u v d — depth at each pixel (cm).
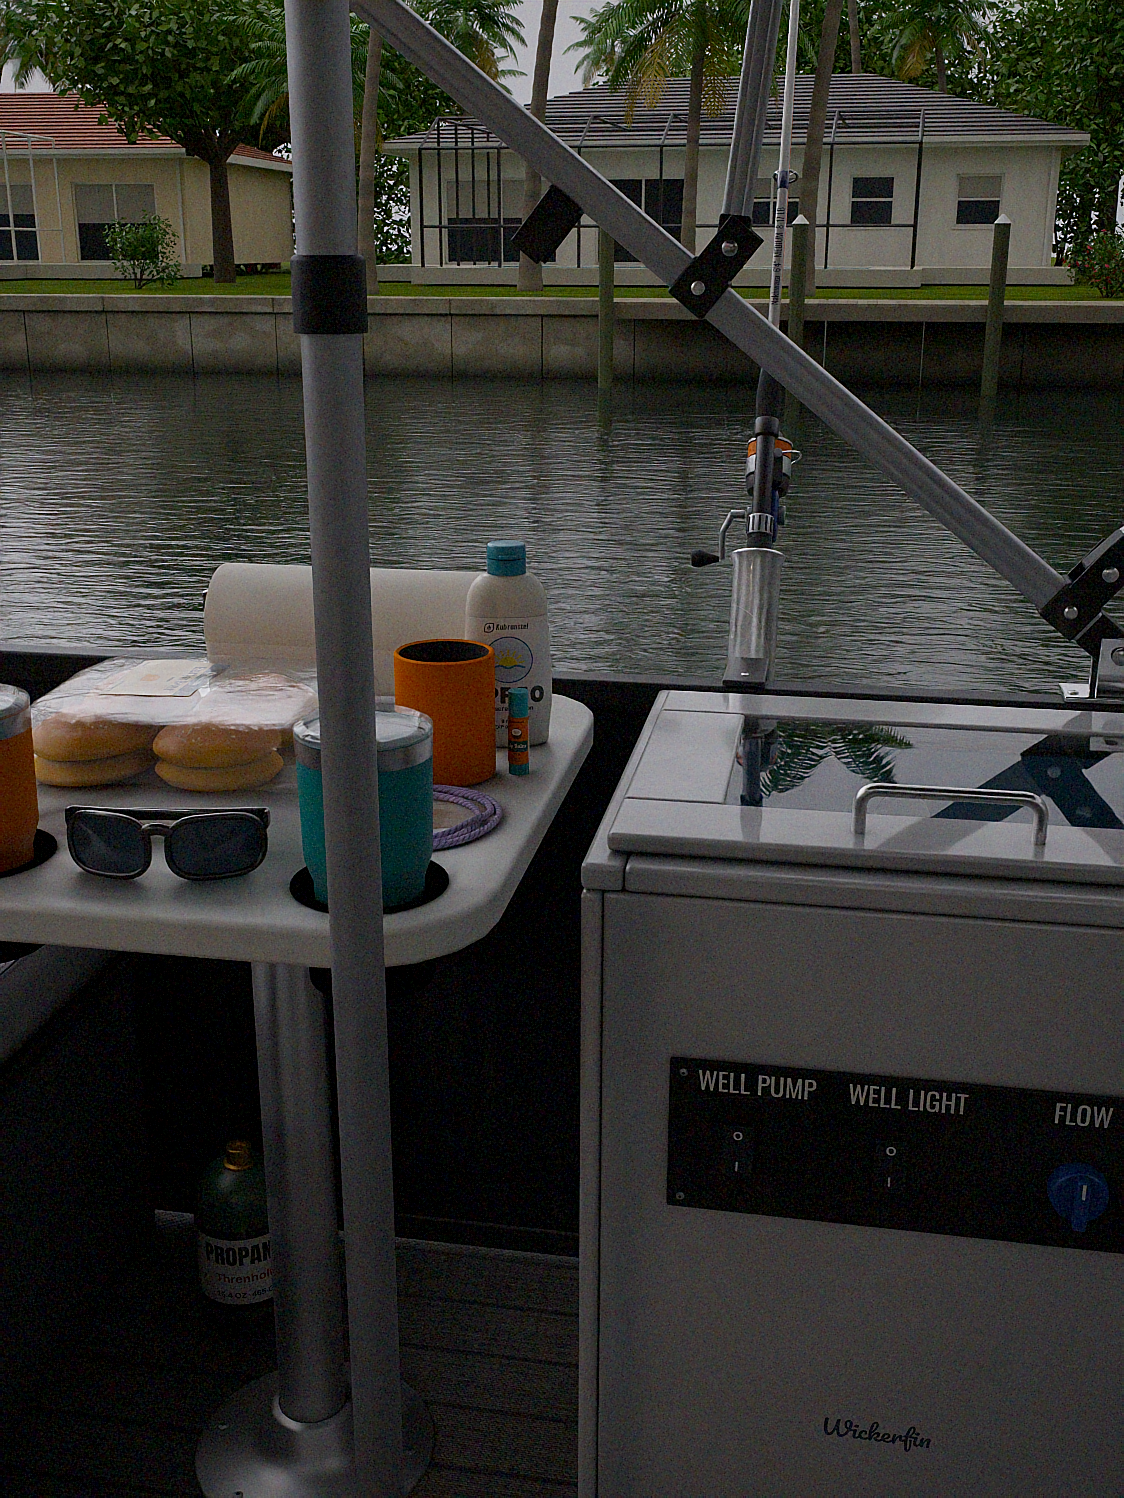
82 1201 155.3
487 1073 163.2
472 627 126.0
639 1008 107.5
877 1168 106.8
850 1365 113.2
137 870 101.7
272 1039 127.4
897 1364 112.5
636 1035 108.2
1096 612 138.0
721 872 103.6
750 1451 117.1
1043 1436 112.1
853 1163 107.7
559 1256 170.3
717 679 147.9
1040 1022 102.5
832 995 104.6
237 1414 146.1
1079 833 106.1
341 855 79.5
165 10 3277.6
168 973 166.6
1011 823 108.0
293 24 67.8
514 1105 163.7
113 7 3304.4
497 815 112.2
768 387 160.1
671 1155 110.1
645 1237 113.1
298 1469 138.2
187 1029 168.3
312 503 74.5
